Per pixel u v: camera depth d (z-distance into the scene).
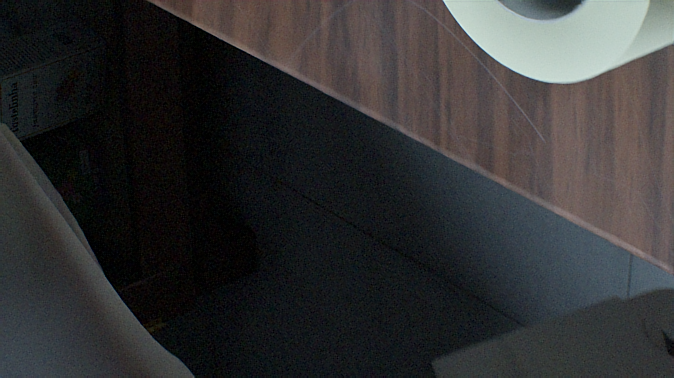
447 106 0.343
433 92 0.345
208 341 2.050
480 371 0.159
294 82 1.736
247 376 2.006
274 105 1.777
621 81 0.304
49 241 0.154
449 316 1.666
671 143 0.299
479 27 0.298
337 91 0.370
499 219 1.560
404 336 1.735
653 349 0.153
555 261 1.519
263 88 1.782
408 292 1.705
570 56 0.283
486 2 0.295
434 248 1.648
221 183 1.908
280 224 1.843
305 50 0.374
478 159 0.341
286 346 1.916
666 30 0.277
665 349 0.159
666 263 0.310
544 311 1.553
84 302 0.148
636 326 0.157
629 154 0.308
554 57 0.286
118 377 0.142
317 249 1.804
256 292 1.927
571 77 0.285
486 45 0.298
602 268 1.474
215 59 1.834
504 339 0.162
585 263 1.489
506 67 0.326
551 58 0.287
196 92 1.886
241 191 1.881
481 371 0.159
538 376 0.155
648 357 0.152
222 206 1.923
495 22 0.295
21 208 0.157
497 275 1.588
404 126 0.356
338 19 0.361
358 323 1.791
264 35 0.384
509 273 1.574
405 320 1.724
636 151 0.307
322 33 0.367
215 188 1.921
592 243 1.474
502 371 0.158
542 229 1.518
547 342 0.160
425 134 0.352
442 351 1.694
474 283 1.619
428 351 1.712
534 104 0.323
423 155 1.614
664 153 0.301
